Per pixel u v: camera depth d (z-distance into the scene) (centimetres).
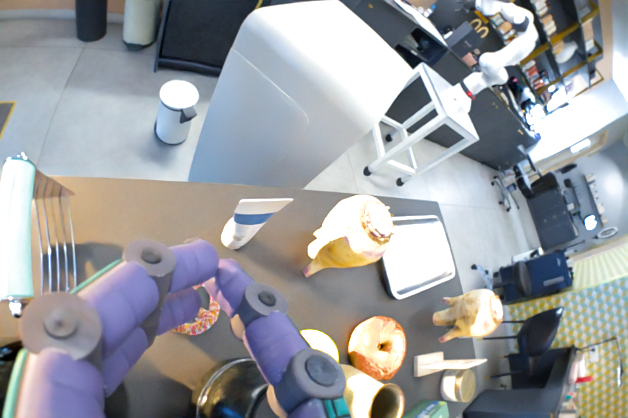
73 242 23.0
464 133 139.7
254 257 36.0
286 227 40.5
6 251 10.8
